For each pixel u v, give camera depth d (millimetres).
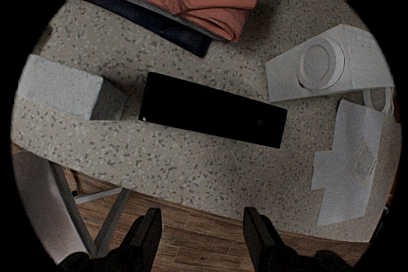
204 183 287
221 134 194
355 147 376
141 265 75
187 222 1250
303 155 335
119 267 61
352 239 420
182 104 180
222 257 1358
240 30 193
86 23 218
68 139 229
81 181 1040
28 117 210
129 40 237
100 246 429
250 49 285
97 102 141
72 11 210
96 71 230
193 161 279
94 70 229
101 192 891
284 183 329
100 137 240
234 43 277
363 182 399
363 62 160
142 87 248
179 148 271
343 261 59
